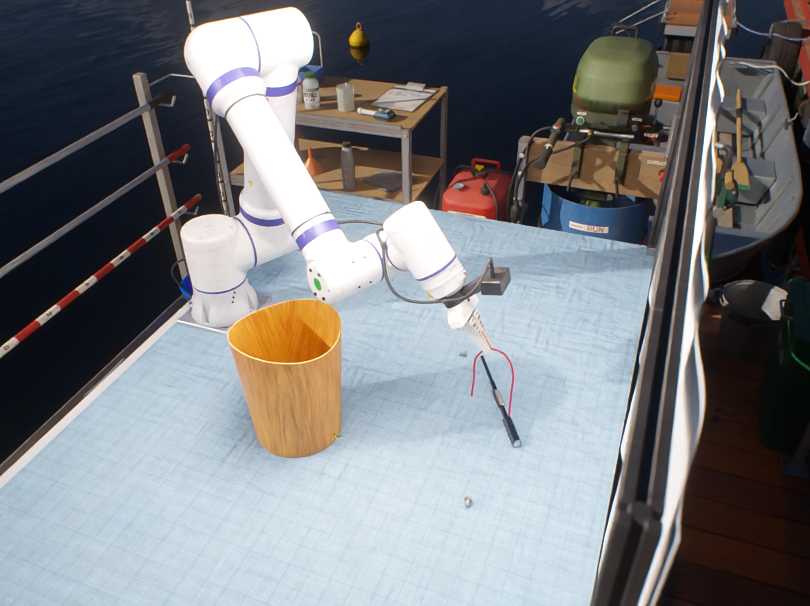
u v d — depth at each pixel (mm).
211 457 1662
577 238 2443
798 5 8474
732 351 3104
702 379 563
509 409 1623
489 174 3210
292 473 1619
